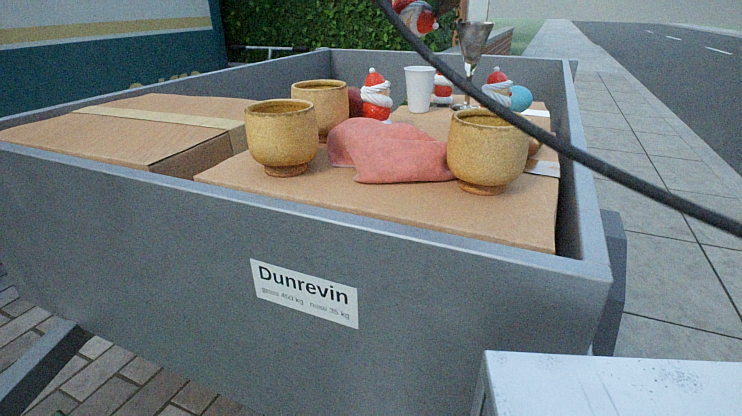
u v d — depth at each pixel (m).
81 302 0.620
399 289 0.329
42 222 0.551
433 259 0.301
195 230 0.408
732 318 1.225
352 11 2.348
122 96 0.843
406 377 0.375
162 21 2.148
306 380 0.448
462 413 0.366
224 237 0.393
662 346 1.131
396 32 2.299
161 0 2.116
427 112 0.851
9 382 0.557
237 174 0.448
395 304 0.338
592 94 4.381
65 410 0.957
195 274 0.444
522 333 0.298
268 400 0.506
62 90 1.747
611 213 0.953
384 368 0.382
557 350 0.292
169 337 0.543
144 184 0.409
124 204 0.441
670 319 1.228
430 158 0.406
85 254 0.538
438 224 0.343
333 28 2.442
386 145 0.410
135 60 2.047
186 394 1.004
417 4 0.512
